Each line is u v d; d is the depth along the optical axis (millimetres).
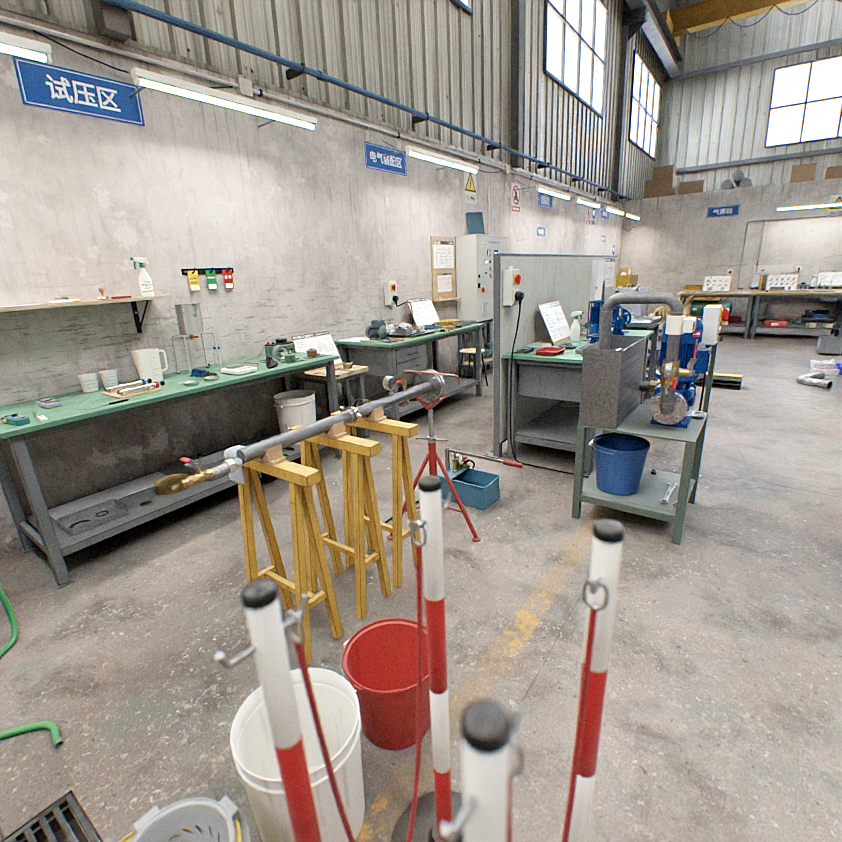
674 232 10708
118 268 2767
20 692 1613
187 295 3128
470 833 396
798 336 8247
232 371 2893
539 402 3982
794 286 7927
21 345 2446
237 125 3223
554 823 1158
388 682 1562
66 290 2573
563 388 3139
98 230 2653
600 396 2334
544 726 1416
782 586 1960
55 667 1721
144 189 2814
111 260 2731
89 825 1193
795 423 3897
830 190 8930
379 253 4573
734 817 1141
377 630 1513
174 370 3133
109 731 1459
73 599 2109
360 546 1836
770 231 9666
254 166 3375
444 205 5317
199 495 2738
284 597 1955
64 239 2529
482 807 377
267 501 2987
